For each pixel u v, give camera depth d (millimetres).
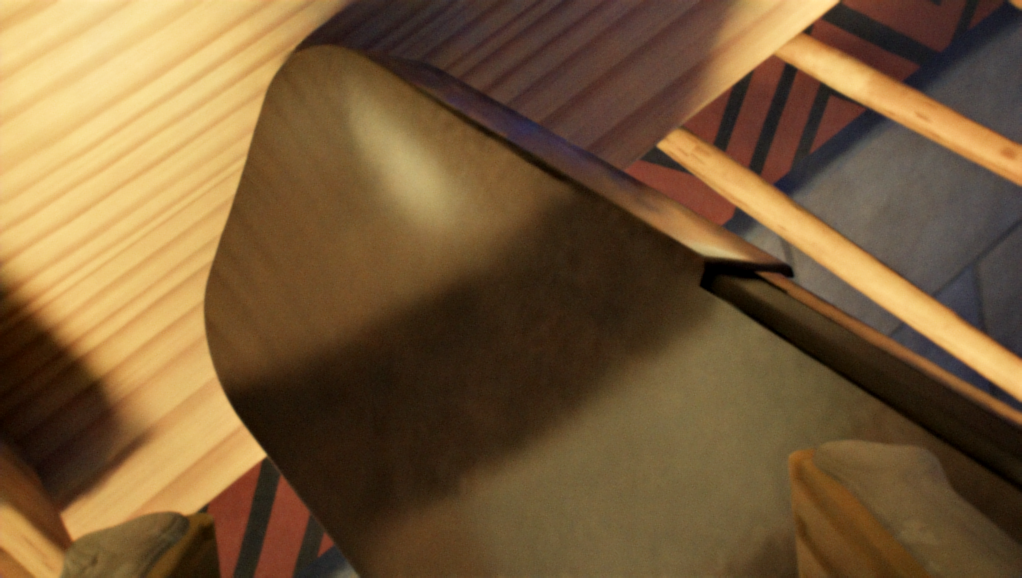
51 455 282
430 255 221
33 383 272
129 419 289
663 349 177
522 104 318
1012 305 2042
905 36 1608
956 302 1945
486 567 200
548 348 195
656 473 175
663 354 177
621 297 184
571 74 324
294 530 1348
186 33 260
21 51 243
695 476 170
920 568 96
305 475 243
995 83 1769
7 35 240
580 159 213
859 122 1625
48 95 249
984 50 1715
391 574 219
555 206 198
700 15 341
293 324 254
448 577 207
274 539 1337
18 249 258
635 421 179
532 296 199
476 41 302
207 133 271
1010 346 2092
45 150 253
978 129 585
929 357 1965
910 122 605
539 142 216
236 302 273
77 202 261
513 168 207
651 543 174
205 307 283
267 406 257
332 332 242
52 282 265
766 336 164
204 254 283
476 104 232
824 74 635
